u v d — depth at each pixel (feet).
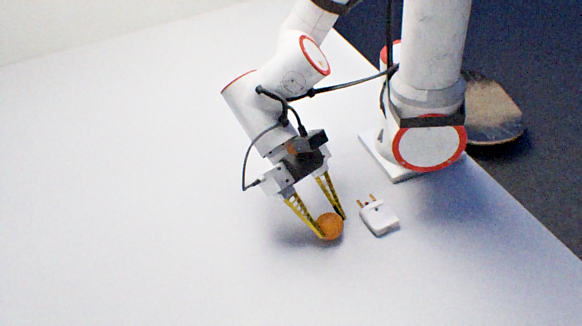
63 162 3.674
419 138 2.326
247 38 5.028
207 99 4.124
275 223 2.832
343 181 3.038
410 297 2.308
